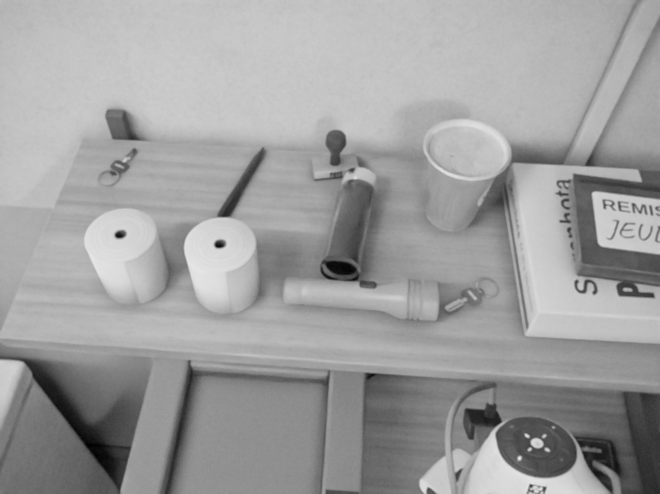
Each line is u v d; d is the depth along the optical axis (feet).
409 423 4.182
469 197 2.346
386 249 2.482
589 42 2.336
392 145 2.810
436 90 2.555
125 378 4.958
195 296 2.331
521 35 2.332
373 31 2.359
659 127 2.630
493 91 2.540
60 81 2.646
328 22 2.342
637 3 2.187
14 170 3.107
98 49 2.505
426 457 4.051
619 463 4.060
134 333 2.233
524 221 2.363
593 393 4.343
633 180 2.502
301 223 2.549
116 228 2.177
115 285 2.205
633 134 2.669
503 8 2.251
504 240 2.524
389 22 2.325
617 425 4.211
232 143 2.864
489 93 2.550
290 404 3.550
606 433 4.177
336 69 2.506
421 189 2.675
